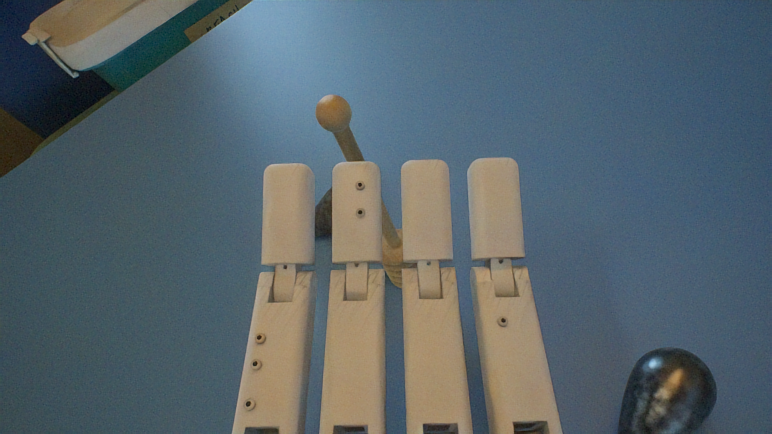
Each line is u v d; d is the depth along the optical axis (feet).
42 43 1.929
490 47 1.093
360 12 1.443
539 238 0.709
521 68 1.003
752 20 0.880
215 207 1.012
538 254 0.691
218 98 1.354
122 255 1.002
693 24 0.925
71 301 0.953
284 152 1.069
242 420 0.322
